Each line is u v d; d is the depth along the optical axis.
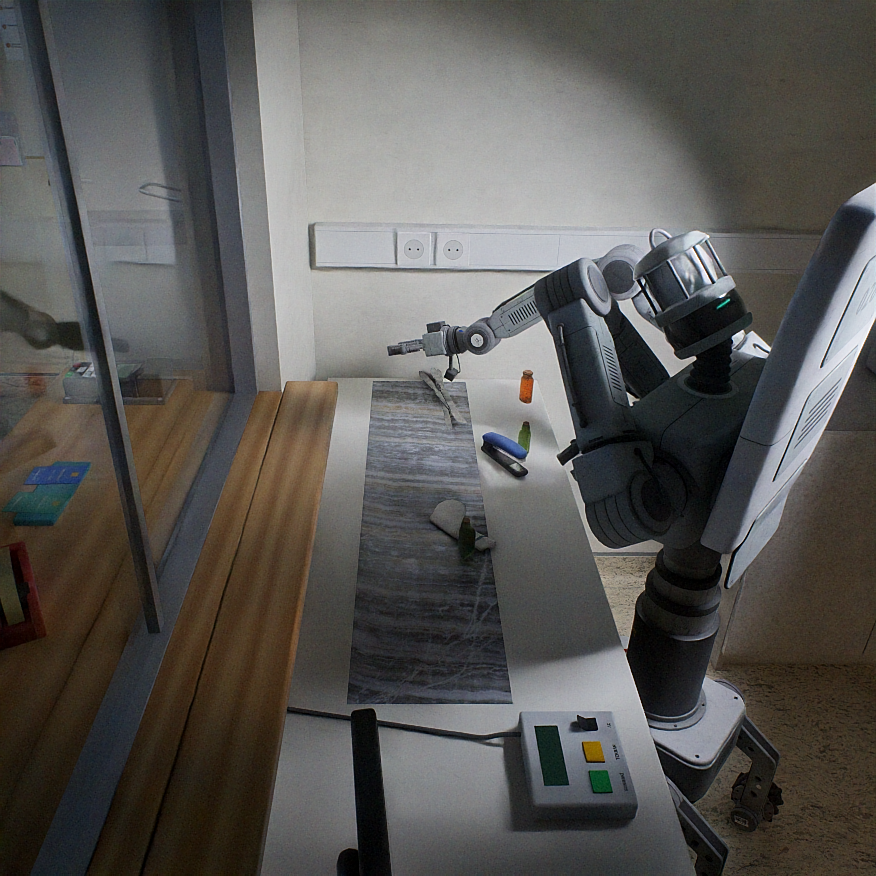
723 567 2.265
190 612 1.060
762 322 2.226
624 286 1.593
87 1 2.755
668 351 2.263
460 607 1.430
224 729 0.899
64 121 0.718
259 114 1.364
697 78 1.908
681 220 2.077
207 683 0.956
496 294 2.165
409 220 2.058
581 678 1.293
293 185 1.777
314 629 1.374
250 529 1.221
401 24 1.834
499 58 1.875
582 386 1.243
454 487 1.764
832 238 0.988
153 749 0.873
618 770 1.103
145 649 0.992
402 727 1.195
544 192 2.032
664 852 1.038
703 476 1.248
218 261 1.467
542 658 1.329
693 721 1.647
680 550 1.479
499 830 1.059
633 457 1.203
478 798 1.100
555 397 2.327
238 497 1.294
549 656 1.333
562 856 1.030
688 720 1.649
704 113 1.948
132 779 0.841
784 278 2.164
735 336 1.565
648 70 1.896
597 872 1.013
